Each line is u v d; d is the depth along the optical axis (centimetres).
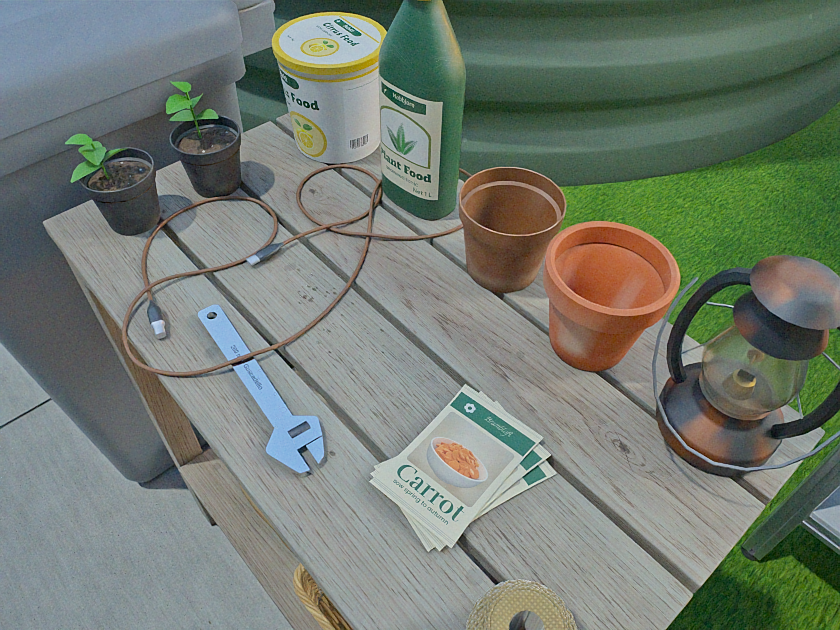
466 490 51.5
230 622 115.1
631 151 189.3
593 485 53.0
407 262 69.1
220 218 73.1
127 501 129.3
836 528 103.9
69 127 73.9
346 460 54.1
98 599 117.1
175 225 72.2
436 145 65.8
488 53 165.4
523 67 166.4
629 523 51.0
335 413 115.4
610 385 59.4
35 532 124.8
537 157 187.0
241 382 58.9
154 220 71.5
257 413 56.9
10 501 128.7
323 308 64.8
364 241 71.0
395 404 57.7
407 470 52.5
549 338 62.4
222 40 80.0
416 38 59.2
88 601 116.8
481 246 61.9
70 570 120.3
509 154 186.2
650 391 59.0
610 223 58.1
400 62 61.4
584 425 56.6
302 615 93.4
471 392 57.5
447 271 68.3
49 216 80.4
